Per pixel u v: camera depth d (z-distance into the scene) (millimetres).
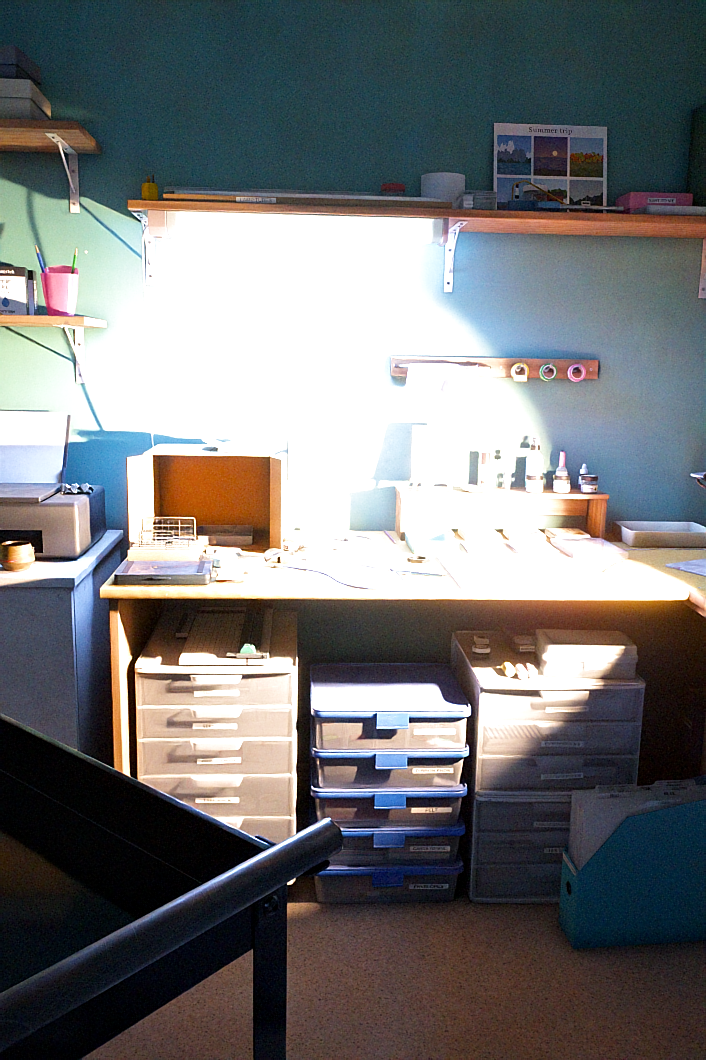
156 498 2358
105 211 2320
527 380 2459
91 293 2356
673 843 1942
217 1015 1743
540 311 2427
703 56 2330
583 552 2201
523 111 2331
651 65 2327
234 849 746
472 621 2577
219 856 760
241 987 1822
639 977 1874
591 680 2056
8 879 780
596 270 2415
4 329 2360
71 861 810
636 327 2449
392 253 2378
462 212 2138
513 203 2166
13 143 2192
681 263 2424
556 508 2506
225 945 671
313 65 2283
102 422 2418
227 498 2431
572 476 2515
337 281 2384
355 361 2425
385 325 2411
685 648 2627
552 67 2315
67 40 2242
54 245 2329
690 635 2620
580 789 2083
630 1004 1794
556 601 2579
